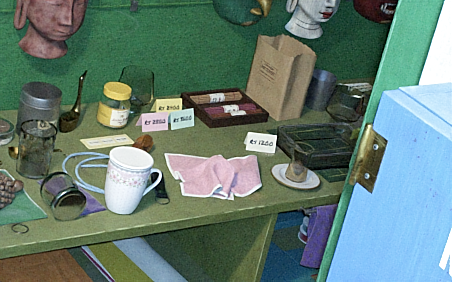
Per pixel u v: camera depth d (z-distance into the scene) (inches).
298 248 118.43
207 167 102.23
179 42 114.17
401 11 54.49
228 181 101.58
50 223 92.34
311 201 104.74
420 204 34.12
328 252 60.11
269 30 119.79
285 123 116.45
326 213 104.04
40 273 97.35
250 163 104.91
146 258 110.15
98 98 112.03
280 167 107.24
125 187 93.88
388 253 35.35
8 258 98.23
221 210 99.48
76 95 110.46
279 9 119.18
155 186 99.74
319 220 103.86
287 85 115.15
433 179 33.62
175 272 108.97
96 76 110.68
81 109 109.97
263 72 116.88
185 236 113.74
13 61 104.92
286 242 119.28
